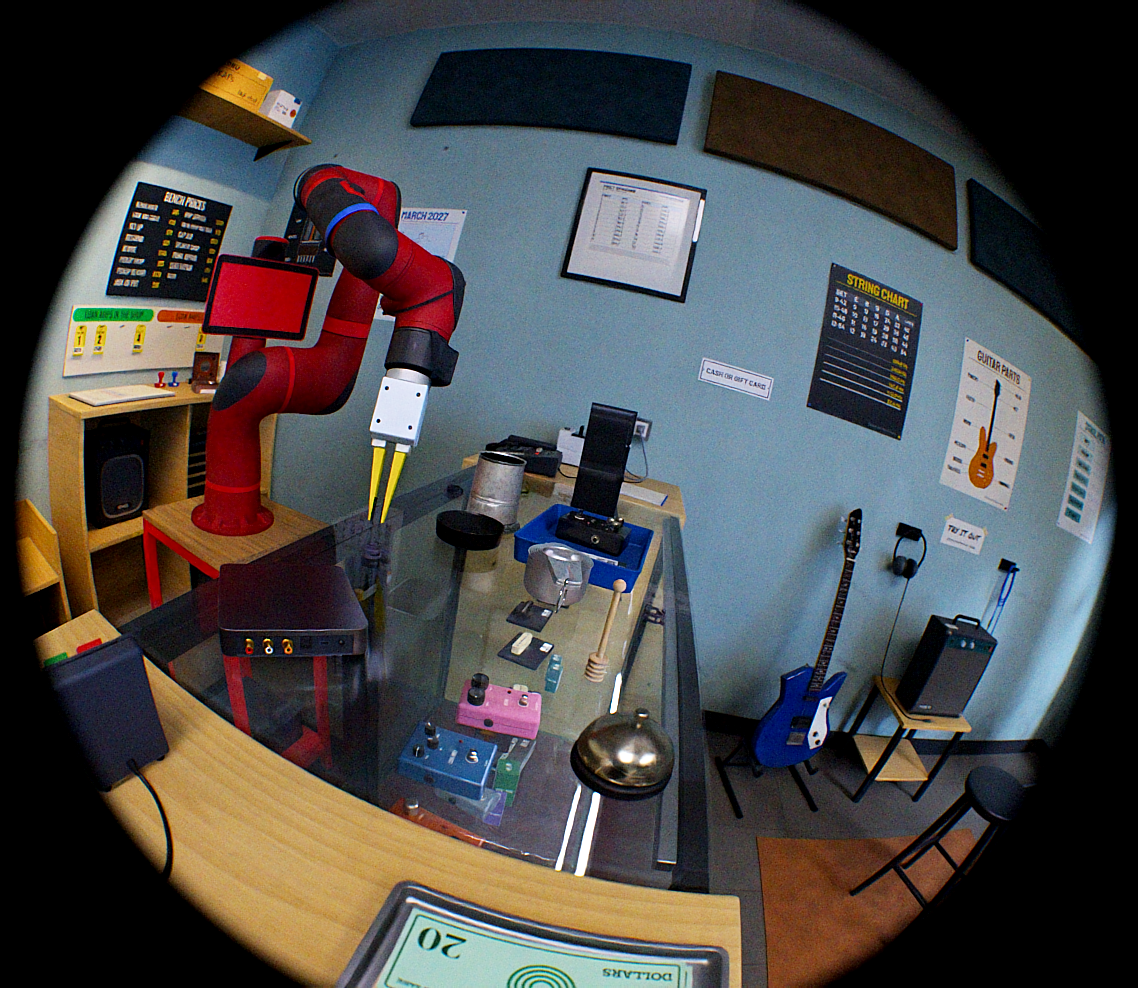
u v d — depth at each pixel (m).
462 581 1.479
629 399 1.741
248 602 0.398
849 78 1.229
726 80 1.348
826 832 1.323
